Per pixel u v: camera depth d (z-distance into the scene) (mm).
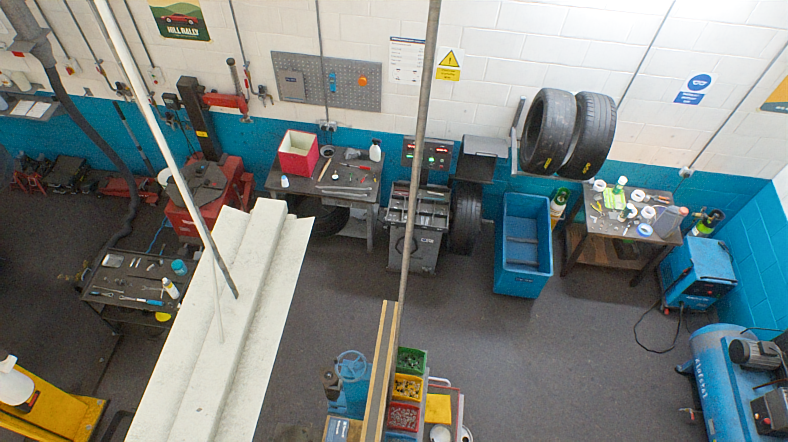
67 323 4561
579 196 4673
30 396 3139
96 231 5146
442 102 4093
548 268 4407
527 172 3791
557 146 3467
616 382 4348
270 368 863
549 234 4555
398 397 2714
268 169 5159
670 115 3859
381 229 5231
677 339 4588
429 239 4401
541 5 3297
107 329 4536
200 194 4549
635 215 4335
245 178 5047
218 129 4775
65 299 4699
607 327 4644
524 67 3706
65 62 4258
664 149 4146
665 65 3518
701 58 3433
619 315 4716
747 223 4472
